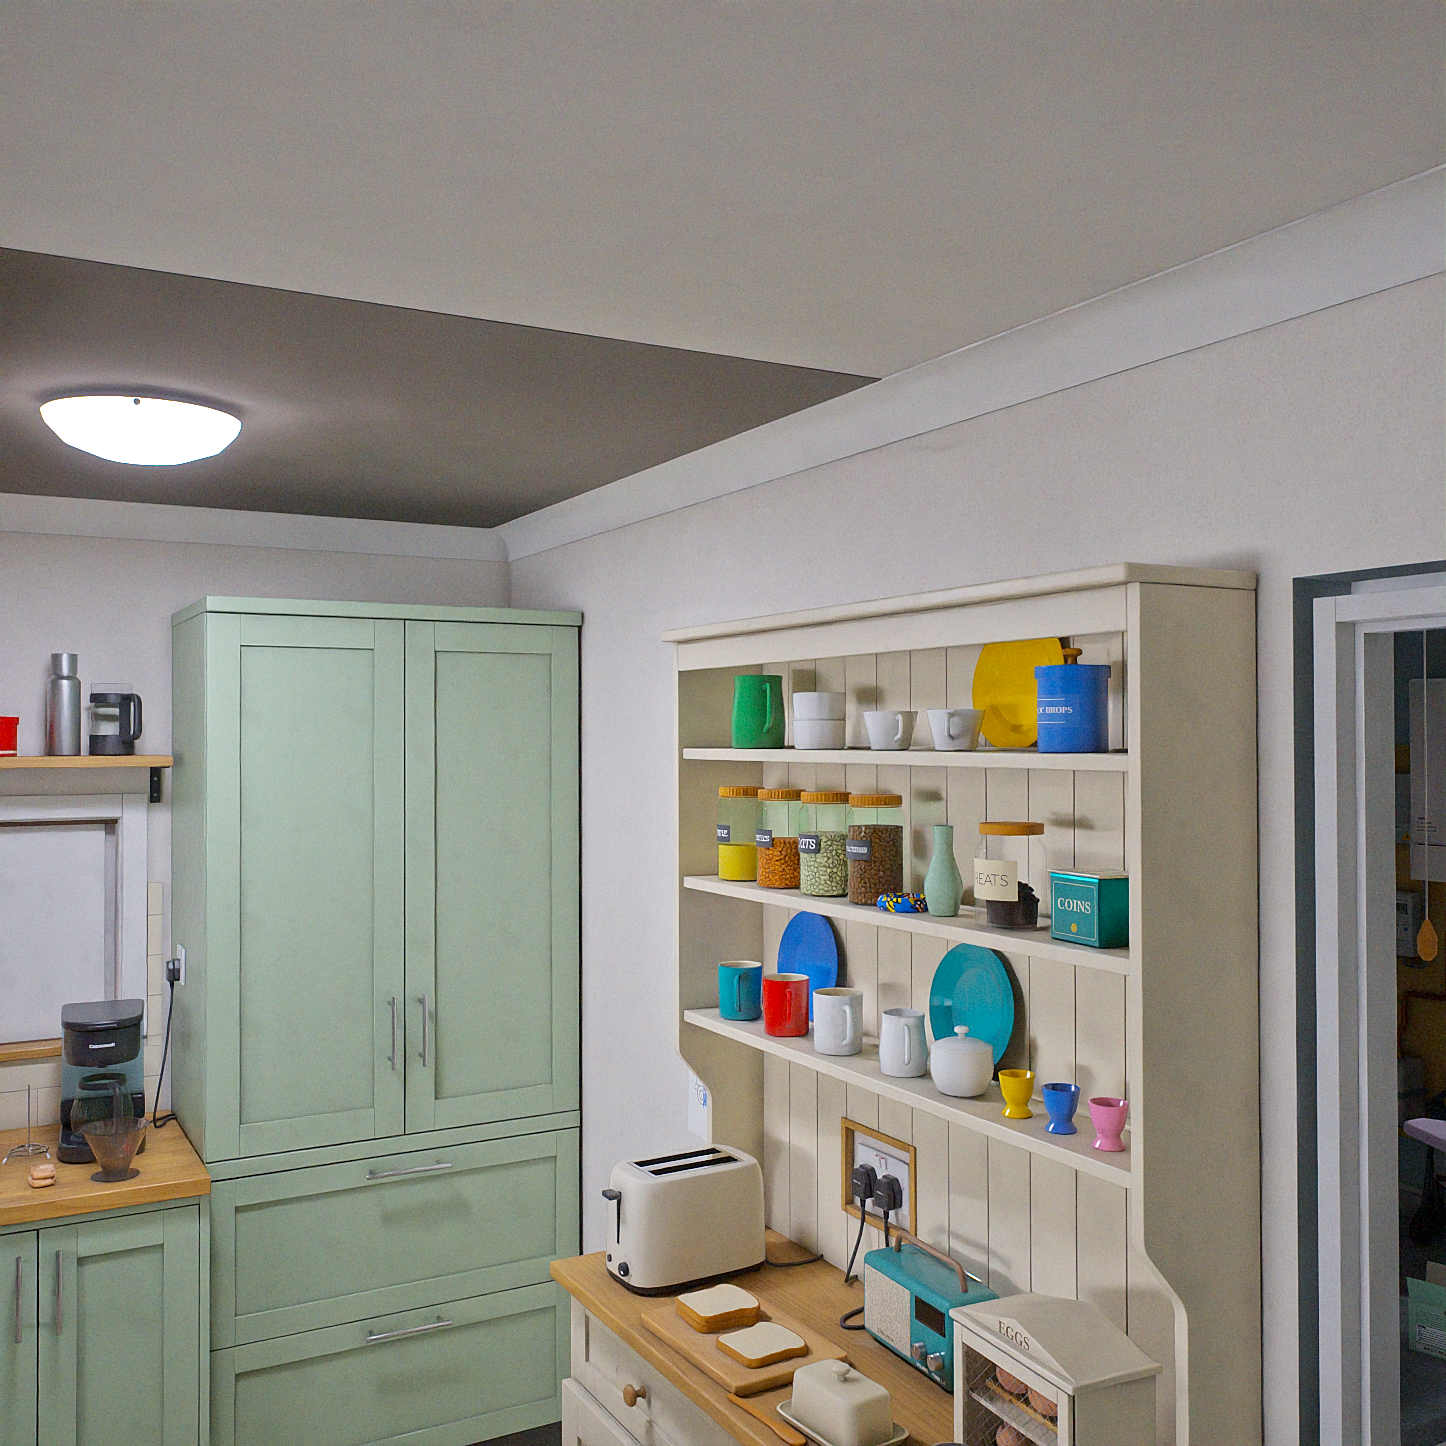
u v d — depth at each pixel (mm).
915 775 2289
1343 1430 1610
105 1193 2878
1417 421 1529
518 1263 3409
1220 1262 1668
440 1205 3324
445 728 3343
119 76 1221
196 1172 3005
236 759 3101
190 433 2364
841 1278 2434
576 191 1482
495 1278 3380
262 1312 3118
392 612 3260
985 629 1854
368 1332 3229
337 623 3213
